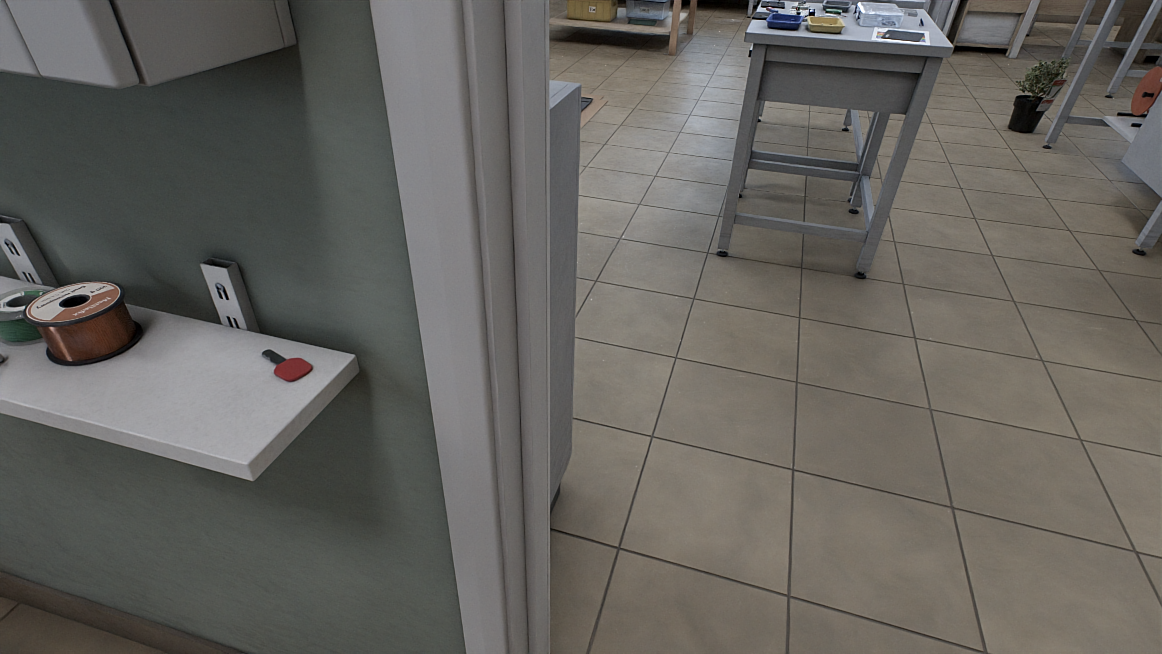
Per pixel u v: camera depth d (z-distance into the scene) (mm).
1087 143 3395
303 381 497
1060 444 1556
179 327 551
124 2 294
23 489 903
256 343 535
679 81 4279
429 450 590
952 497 1410
